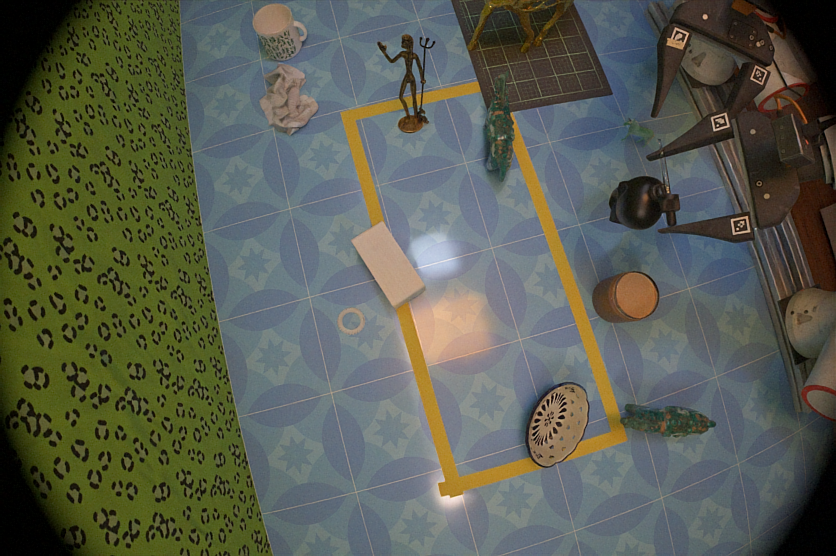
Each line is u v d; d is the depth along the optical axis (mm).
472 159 813
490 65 846
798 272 739
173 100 772
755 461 715
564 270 776
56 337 367
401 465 716
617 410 733
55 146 415
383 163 811
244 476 684
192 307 674
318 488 708
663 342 754
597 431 727
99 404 405
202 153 813
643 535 694
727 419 729
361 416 730
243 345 749
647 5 887
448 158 813
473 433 726
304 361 745
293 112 815
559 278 774
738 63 676
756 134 378
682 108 839
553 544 693
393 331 755
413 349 750
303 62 850
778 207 364
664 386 741
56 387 350
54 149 412
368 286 769
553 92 836
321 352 748
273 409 731
